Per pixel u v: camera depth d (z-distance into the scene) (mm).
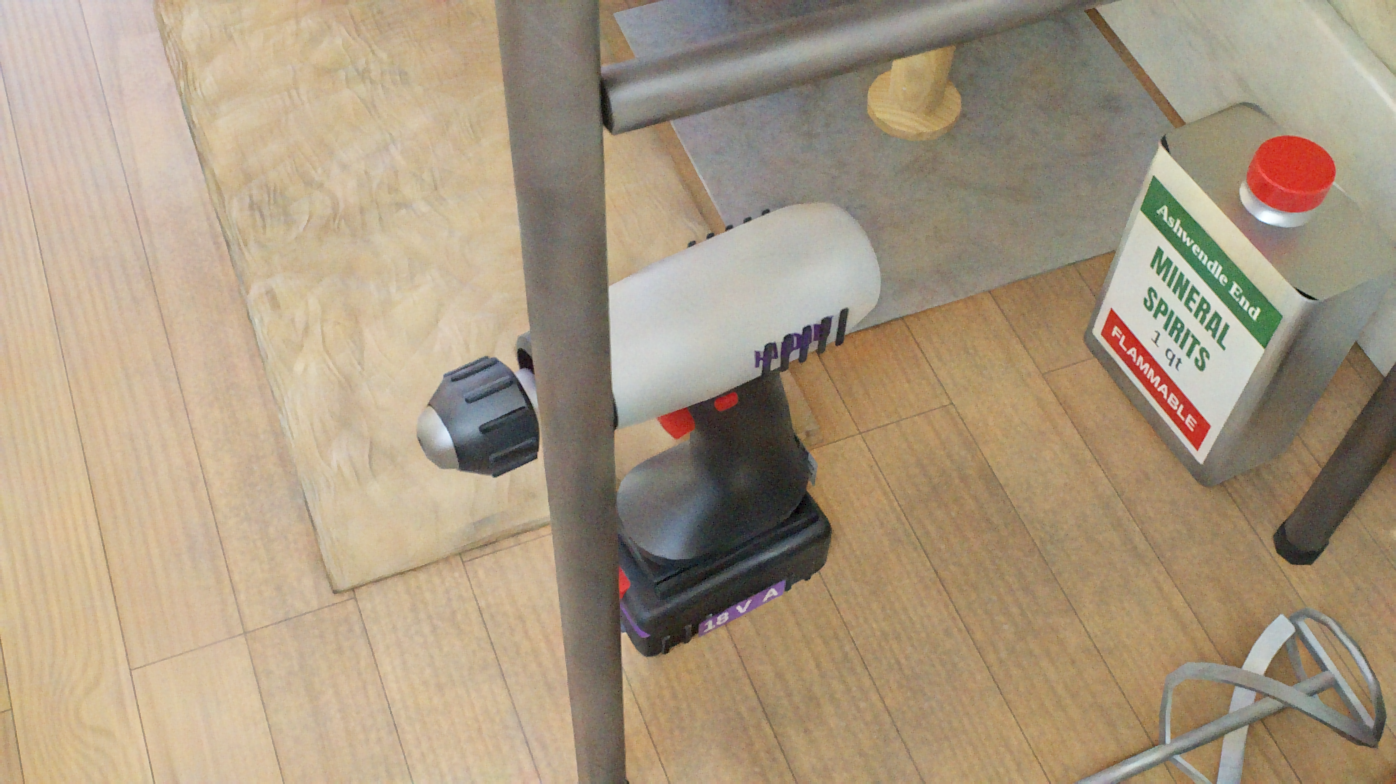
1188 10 958
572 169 360
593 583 531
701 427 680
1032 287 921
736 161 968
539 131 350
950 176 965
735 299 608
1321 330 737
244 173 949
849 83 1009
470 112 979
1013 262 928
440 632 786
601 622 557
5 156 959
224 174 948
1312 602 808
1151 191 780
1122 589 809
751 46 364
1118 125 993
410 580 802
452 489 824
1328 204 742
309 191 941
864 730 762
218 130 968
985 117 994
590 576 527
